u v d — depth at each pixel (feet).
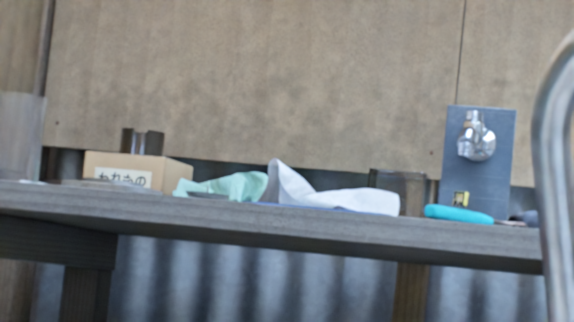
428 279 7.917
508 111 6.433
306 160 7.971
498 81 7.763
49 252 7.250
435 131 7.817
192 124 8.149
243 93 8.096
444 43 7.854
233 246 8.334
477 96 7.782
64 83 8.358
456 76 7.820
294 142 7.998
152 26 8.265
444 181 6.470
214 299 8.297
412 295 7.796
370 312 8.119
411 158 7.834
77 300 7.890
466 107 6.479
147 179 7.426
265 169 8.312
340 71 7.976
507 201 6.396
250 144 8.056
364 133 7.909
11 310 8.301
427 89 7.851
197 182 8.426
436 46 7.862
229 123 8.098
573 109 2.556
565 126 2.554
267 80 8.070
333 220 5.711
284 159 8.001
